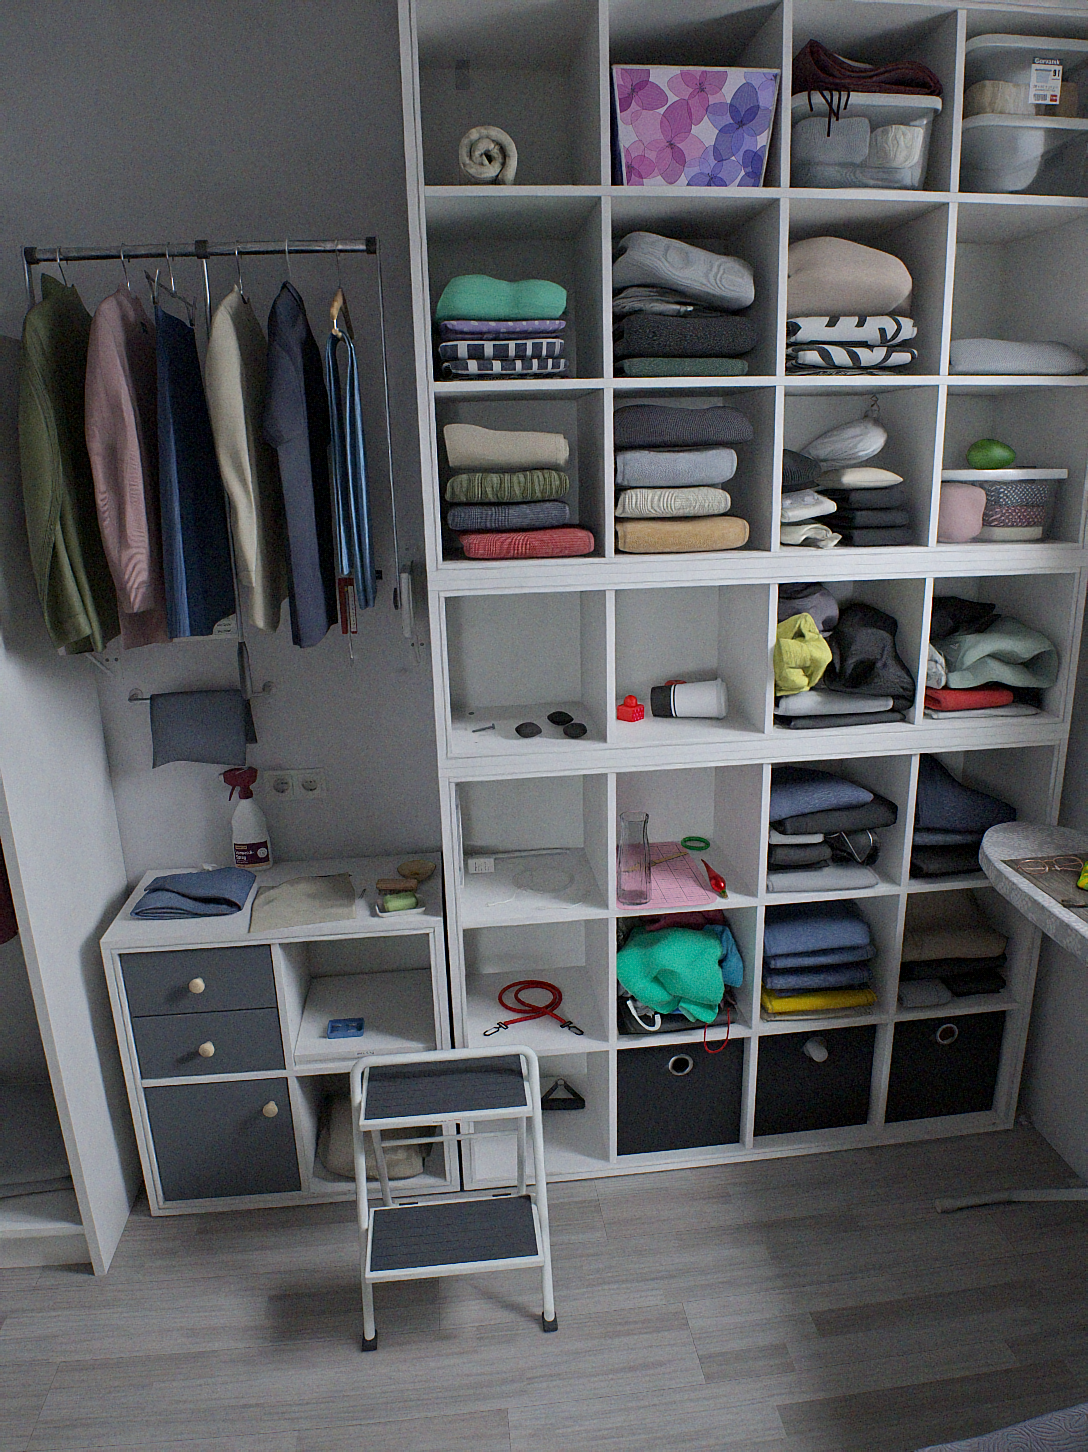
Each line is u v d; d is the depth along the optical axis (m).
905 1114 2.422
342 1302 1.982
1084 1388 1.718
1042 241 2.058
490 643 2.317
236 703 2.224
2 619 1.773
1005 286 2.209
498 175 1.736
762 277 1.903
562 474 1.901
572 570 1.917
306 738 2.348
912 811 2.152
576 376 2.167
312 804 2.394
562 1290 2.001
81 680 2.159
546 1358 1.842
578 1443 1.669
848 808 2.181
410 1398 1.763
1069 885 1.811
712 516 2.038
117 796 2.335
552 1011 2.359
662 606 2.339
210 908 2.126
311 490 1.835
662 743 2.035
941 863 2.204
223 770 2.346
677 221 1.954
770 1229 2.145
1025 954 2.292
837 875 2.202
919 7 1.714
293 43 1.946
